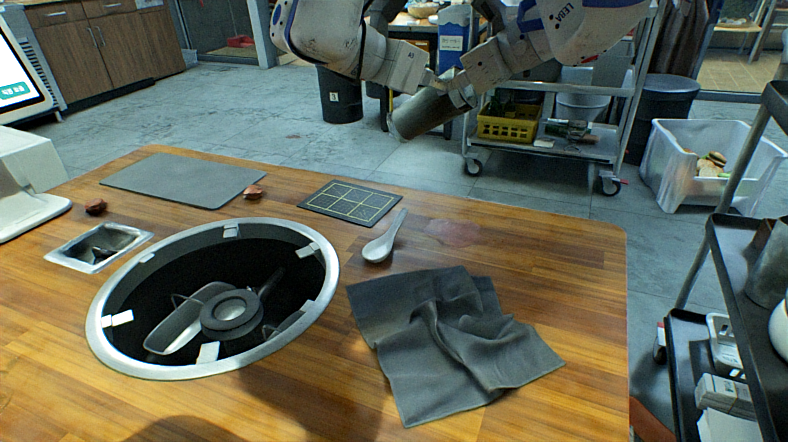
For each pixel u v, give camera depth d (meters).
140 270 0.779
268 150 2.965
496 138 2.464
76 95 3.715
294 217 0.881
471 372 0.535
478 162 2.491
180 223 0.878
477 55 0.638
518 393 0.530
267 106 3.741
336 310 0.658
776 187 2.309
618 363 0.561
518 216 0.853
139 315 0.789
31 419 0.527
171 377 0.566
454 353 0.573
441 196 0.929
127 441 0.499
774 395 0.728
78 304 0.692
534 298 0.664
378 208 0.893
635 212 2.163
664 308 1.623
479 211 0.874
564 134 2.494
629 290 1.708
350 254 0.772
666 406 1.297
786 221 0.855
